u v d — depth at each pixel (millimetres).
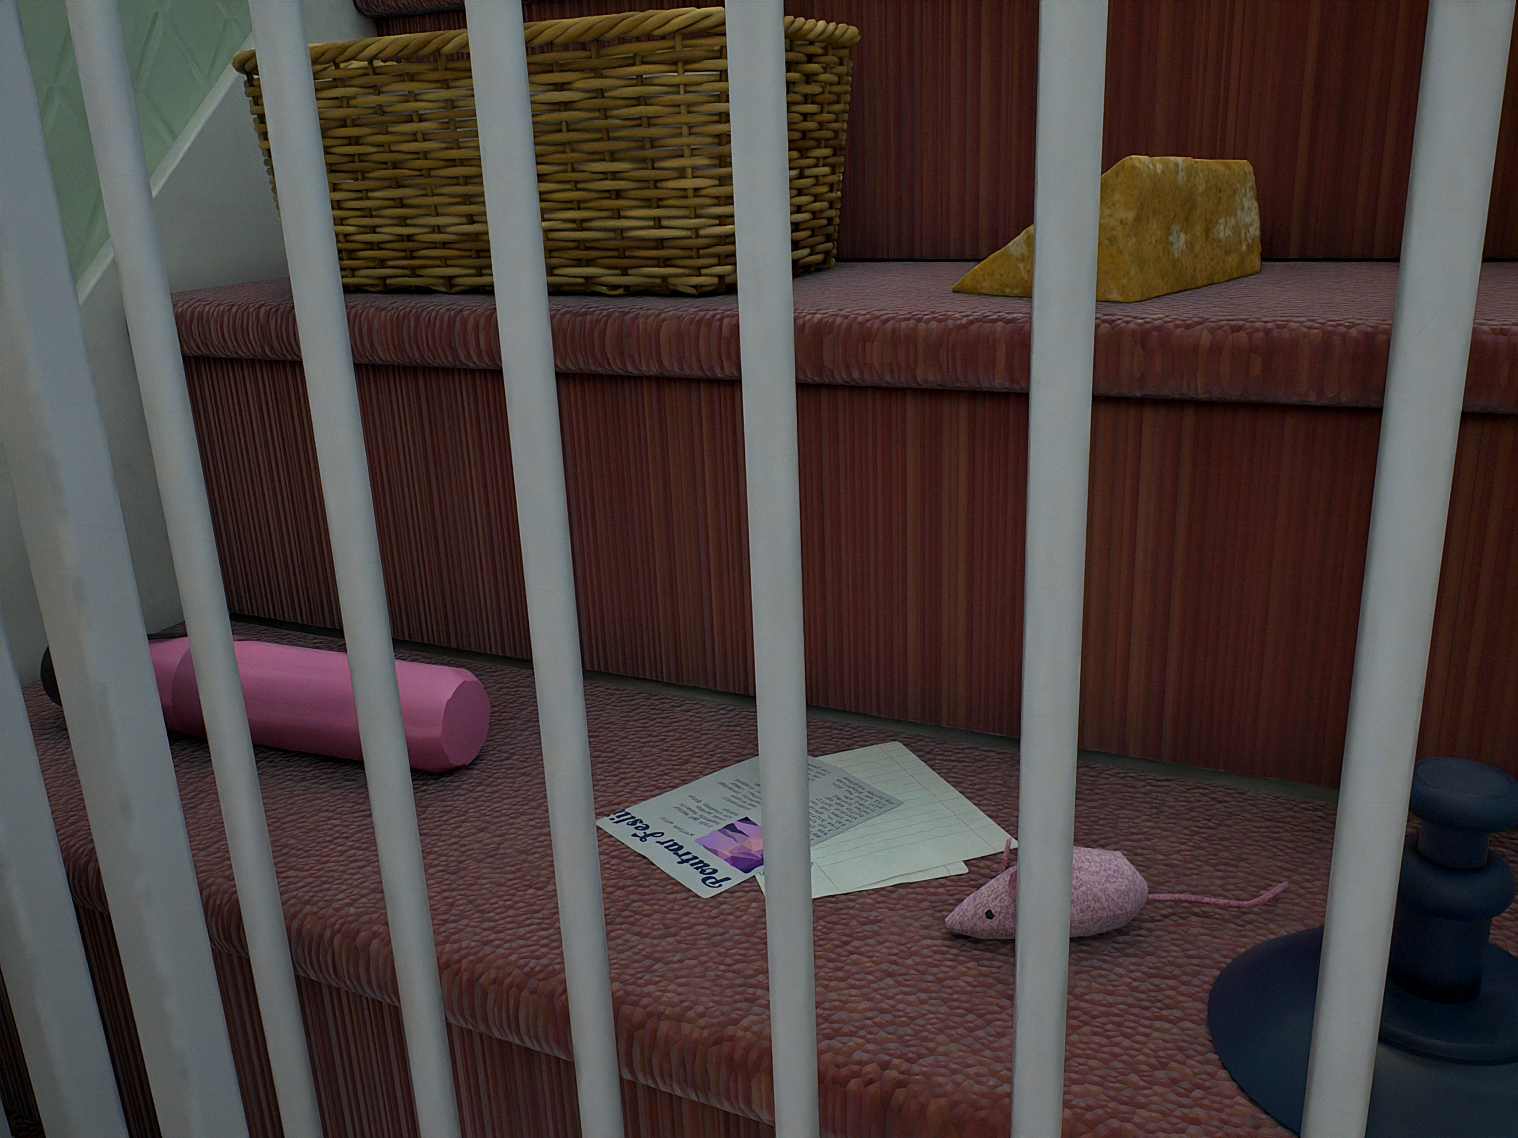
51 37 713
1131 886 445
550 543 309
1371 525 230
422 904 375
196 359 770
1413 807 362
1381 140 663
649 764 598
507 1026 452
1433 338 212
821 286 664
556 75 610
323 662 603
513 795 575
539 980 448
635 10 821
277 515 780
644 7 817
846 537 614
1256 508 527
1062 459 246
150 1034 441
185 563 367
